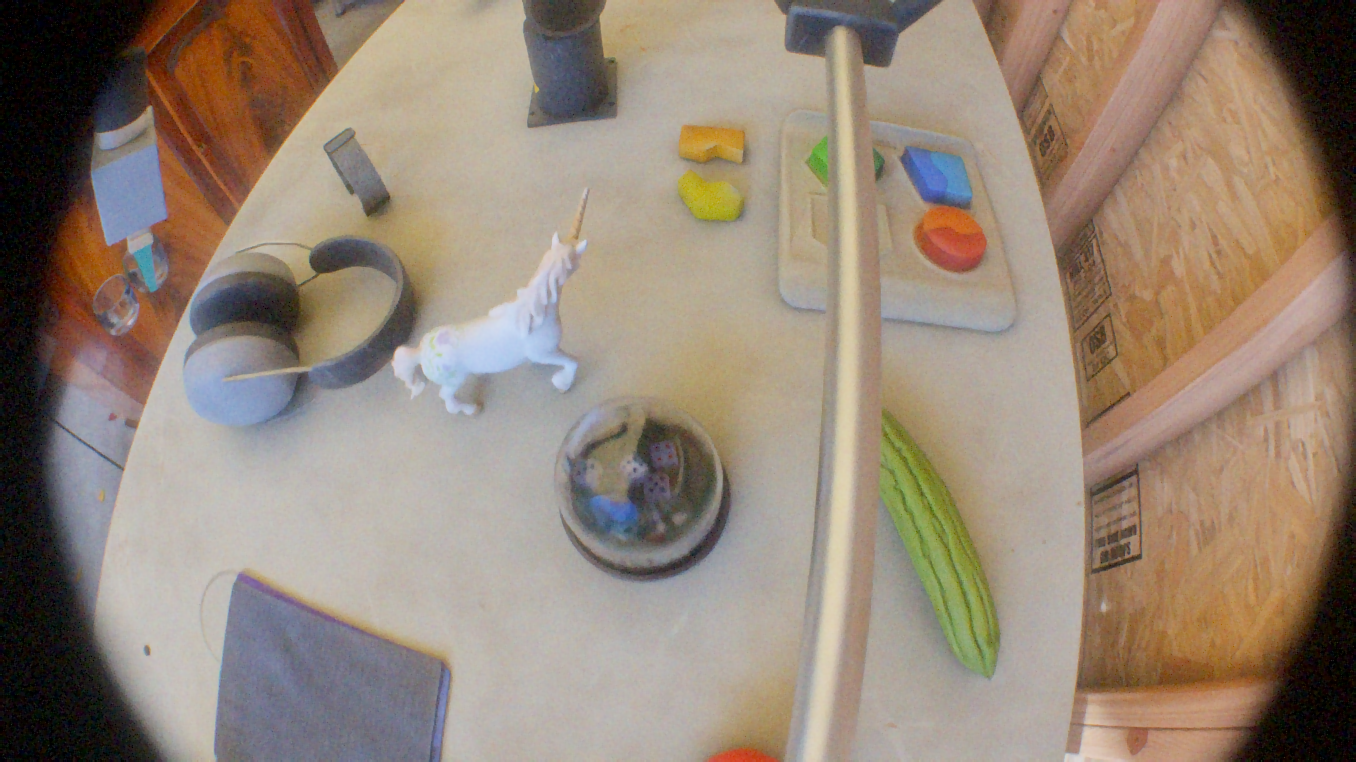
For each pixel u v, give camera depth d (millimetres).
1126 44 511
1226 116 416
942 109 498
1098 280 748
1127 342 658
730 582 317
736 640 303
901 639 301
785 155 440
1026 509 333
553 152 459
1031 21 841
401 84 517
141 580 287
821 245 392
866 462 226
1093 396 736
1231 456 417
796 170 432
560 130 471
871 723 280
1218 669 345
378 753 257
